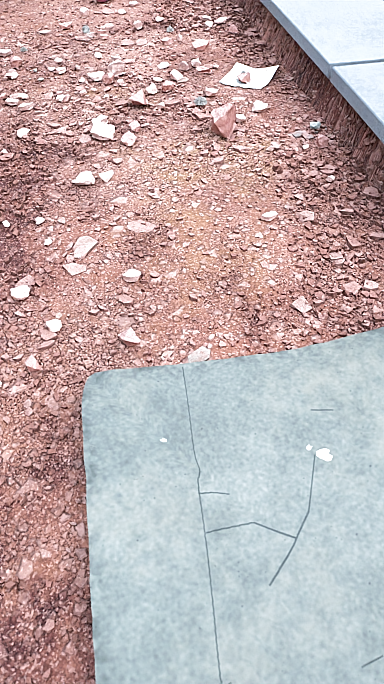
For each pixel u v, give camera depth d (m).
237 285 0.845
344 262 0.866
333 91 1.184
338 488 0.586
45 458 0.652
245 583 0.524
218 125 1.110
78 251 0.902
